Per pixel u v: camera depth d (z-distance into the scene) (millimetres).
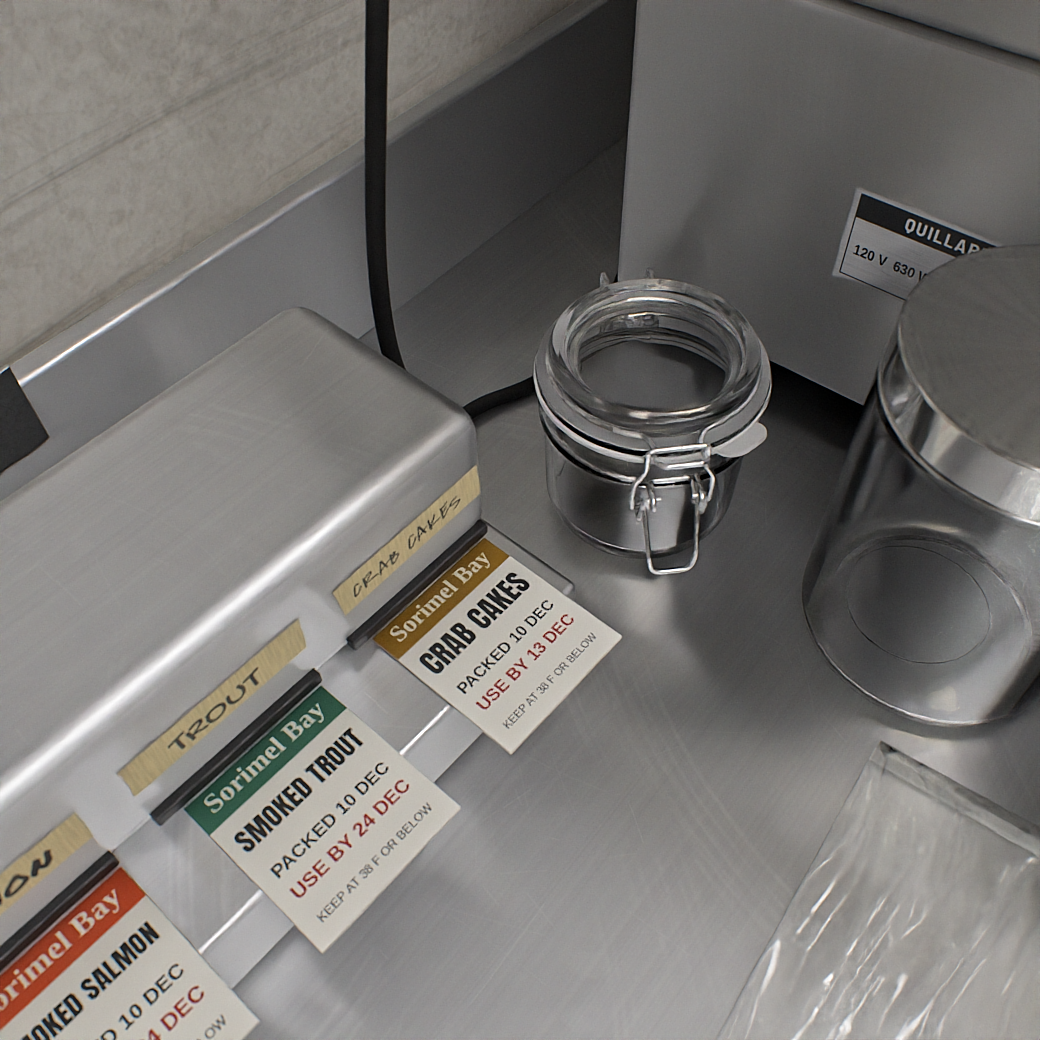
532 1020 361
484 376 553
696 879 389
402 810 354
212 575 332
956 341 331
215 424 373
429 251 586
